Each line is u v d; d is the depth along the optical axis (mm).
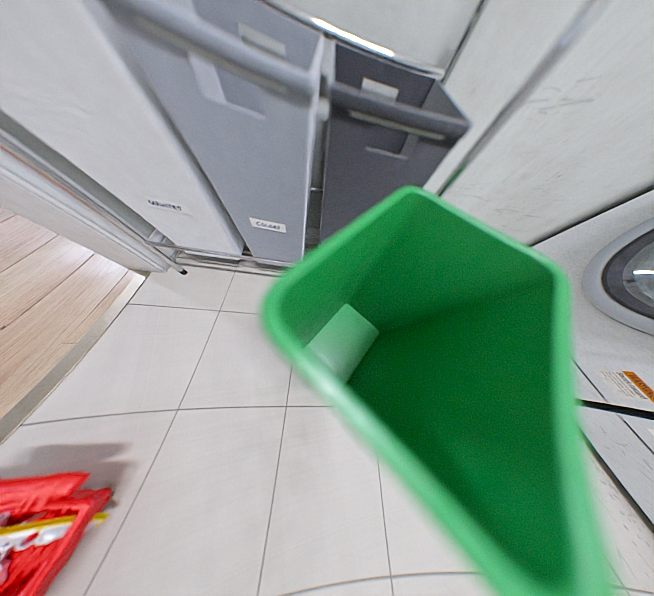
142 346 515
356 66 340
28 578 346
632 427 570
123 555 368
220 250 562
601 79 406
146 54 221
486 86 394
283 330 128
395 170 305
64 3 208
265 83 223
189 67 223
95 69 239
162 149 303
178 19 198
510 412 161
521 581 97
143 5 196
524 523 121
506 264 272
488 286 303
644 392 556
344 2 320
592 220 659
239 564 380
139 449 424
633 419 568
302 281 171
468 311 317
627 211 609
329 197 357
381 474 481
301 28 313
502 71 380
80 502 322
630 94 429
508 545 115
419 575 424
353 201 364
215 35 200
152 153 310
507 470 139
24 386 449
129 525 381
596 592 101
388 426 262
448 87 391
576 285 665
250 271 703
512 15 337
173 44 212
